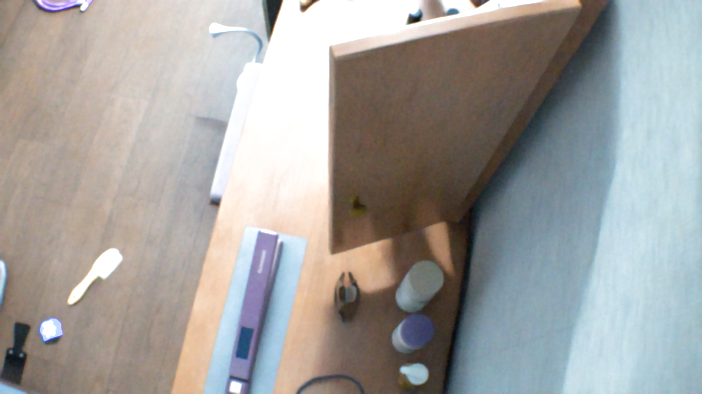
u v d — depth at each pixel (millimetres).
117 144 1845
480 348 792
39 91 1903
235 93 1916
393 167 638
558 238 563
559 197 585
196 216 1776
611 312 403
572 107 592
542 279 587
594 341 421
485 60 466
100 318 1663
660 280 339
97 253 1726
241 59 1959
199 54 1962
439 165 679
